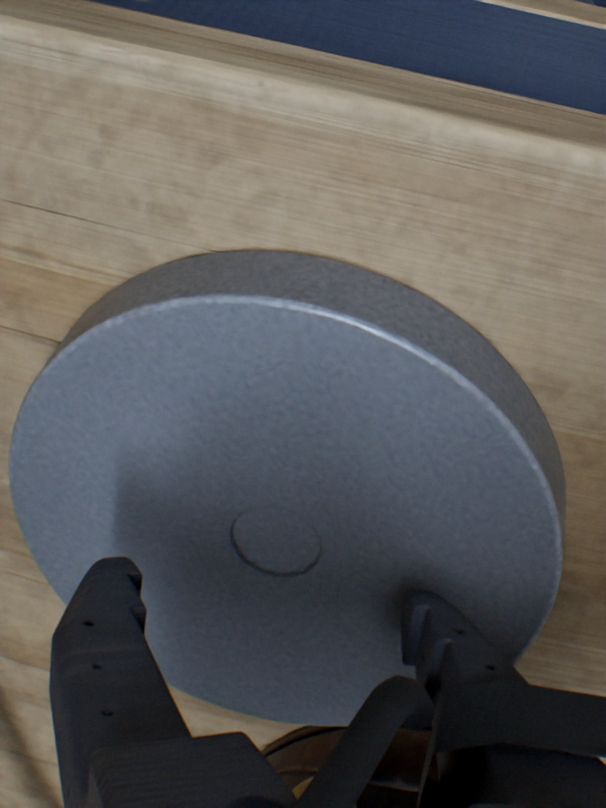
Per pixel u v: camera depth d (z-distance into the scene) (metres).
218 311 0.185
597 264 0.195
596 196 0.190
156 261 0.203
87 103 0.191
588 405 0.207
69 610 0.157
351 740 0.117
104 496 0.204
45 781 0.271
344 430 0.193
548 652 0.234
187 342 0.188
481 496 0.196
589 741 0.146
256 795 0.110
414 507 0.198
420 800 0.156
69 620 0.154
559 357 0.204
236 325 0.186
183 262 0.198
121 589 0.165
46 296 0.208
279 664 0.218
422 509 0.198
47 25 0.189
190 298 0.185
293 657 0.217
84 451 0.200
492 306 0.200
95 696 0.139
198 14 0.297
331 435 0.193
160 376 0.192
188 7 0.300
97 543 0.209
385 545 0.202
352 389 0.189
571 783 0.140
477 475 0.194
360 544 0.203
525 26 0.339
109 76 0.189
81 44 0.188
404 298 0.195
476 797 0.146
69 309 0.209
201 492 0.201
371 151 0.191
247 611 0.213
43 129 0.194
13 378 0.217
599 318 0.200
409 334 0.187
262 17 0.303
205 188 0.196
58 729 0.143
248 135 0.191
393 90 0.193
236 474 0.199
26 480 0.204
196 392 0.192
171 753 0.117
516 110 0.196
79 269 0.205
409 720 0.144
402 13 0.327
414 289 0.200
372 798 0.226
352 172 0.192
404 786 0.229
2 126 0.195
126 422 0.196
